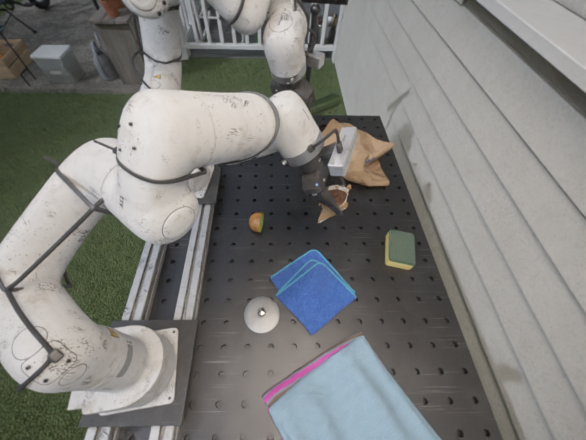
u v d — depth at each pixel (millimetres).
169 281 658
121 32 2116
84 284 1383
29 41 2939
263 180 838
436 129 975
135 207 259
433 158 996
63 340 276
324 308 605
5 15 3332
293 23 465
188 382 491
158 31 540
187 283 603
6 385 1128
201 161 269
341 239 719
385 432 465
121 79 2430
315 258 681
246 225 741
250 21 436
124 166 239
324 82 2512
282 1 478
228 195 801
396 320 601
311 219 755
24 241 305
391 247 671
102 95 2367
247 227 737
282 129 394
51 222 313
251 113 303
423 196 1057
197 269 621
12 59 2470
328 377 522
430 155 1014
